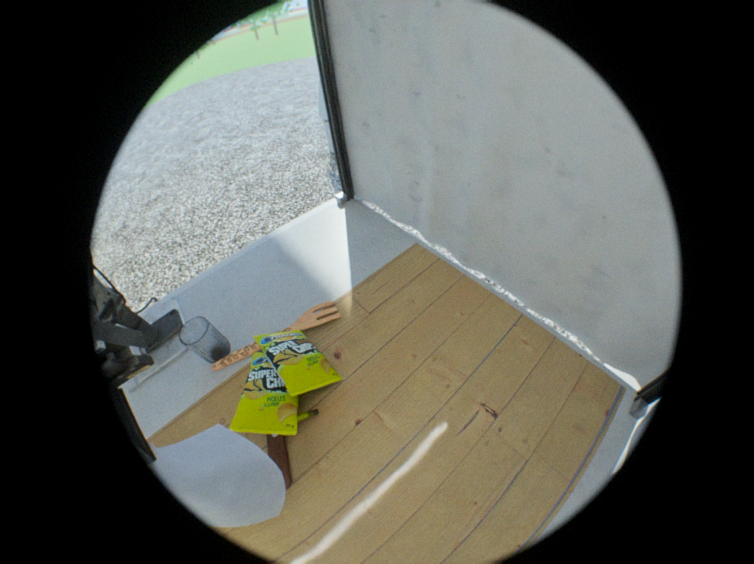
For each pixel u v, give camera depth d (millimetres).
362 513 368
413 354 532
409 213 753
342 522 361
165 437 442
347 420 460
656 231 308
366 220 820
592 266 418
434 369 509
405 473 402
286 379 416
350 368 522
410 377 503
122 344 169
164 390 505
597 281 425
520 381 481
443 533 343
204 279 706
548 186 406
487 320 570
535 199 438
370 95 594
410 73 479
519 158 421
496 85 365
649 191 289
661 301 337
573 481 364
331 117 683
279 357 446
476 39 349
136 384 503
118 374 172
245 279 695
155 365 531
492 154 443
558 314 532
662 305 338
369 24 465
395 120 576
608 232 367
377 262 702
